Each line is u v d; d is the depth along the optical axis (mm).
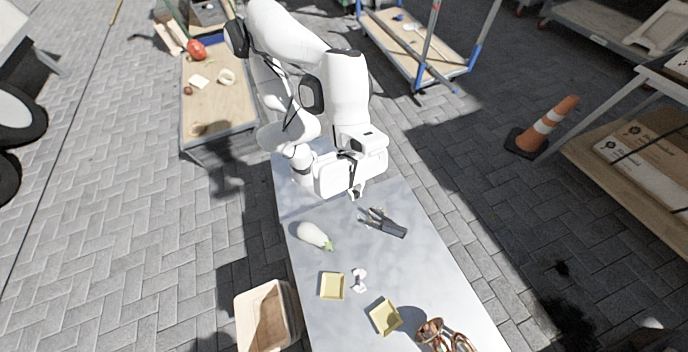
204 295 1279
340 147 432
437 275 794
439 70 1889
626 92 1007
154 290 1311
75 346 1194
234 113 1578
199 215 1546
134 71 2548
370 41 2561
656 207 1162
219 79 1704
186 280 1328
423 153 1702
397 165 1660
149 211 1592
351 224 912
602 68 2070
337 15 2942
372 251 851
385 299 766
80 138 2027
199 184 1680
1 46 1954
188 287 1307
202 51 1888
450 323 719
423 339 675
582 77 2025
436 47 2068
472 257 1295
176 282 1326
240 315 911
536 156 1595
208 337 1172
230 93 1699
